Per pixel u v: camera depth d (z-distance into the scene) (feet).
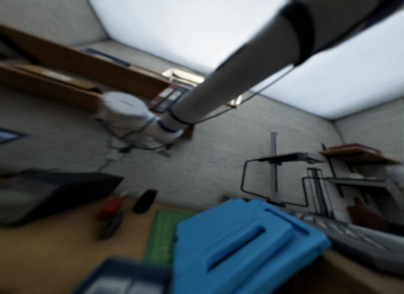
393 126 3.250
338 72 3.162
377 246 0.760
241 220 0.895
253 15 2.516
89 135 1.964
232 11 2.536
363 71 3.000
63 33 2.872
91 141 1.919
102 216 0.913
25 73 1.422
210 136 2.671
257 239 0.666
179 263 0.626
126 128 1.100
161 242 0.840
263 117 3.712
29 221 0.710
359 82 3.272
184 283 0.511
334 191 2.748
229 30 2.868
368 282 0.444
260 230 0.781
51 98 2.080
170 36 3.334
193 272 0.554
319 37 0.388
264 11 2.420
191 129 1.841
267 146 2.999
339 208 2.510
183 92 2.020
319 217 1.632
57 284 0.453
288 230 0.690
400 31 2.235
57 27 2.743
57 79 1.449
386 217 2.658
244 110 3.645
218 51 3.404
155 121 1.023
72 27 2.961
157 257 0.698
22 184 0.750
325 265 0.552
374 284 0.441
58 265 0.522
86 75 2.516
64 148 1.760
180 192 1.849
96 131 2.034
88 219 0.900
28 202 0.710
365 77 3.118
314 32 0.370
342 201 2.642
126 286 0.491
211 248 0.680
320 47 0.431
